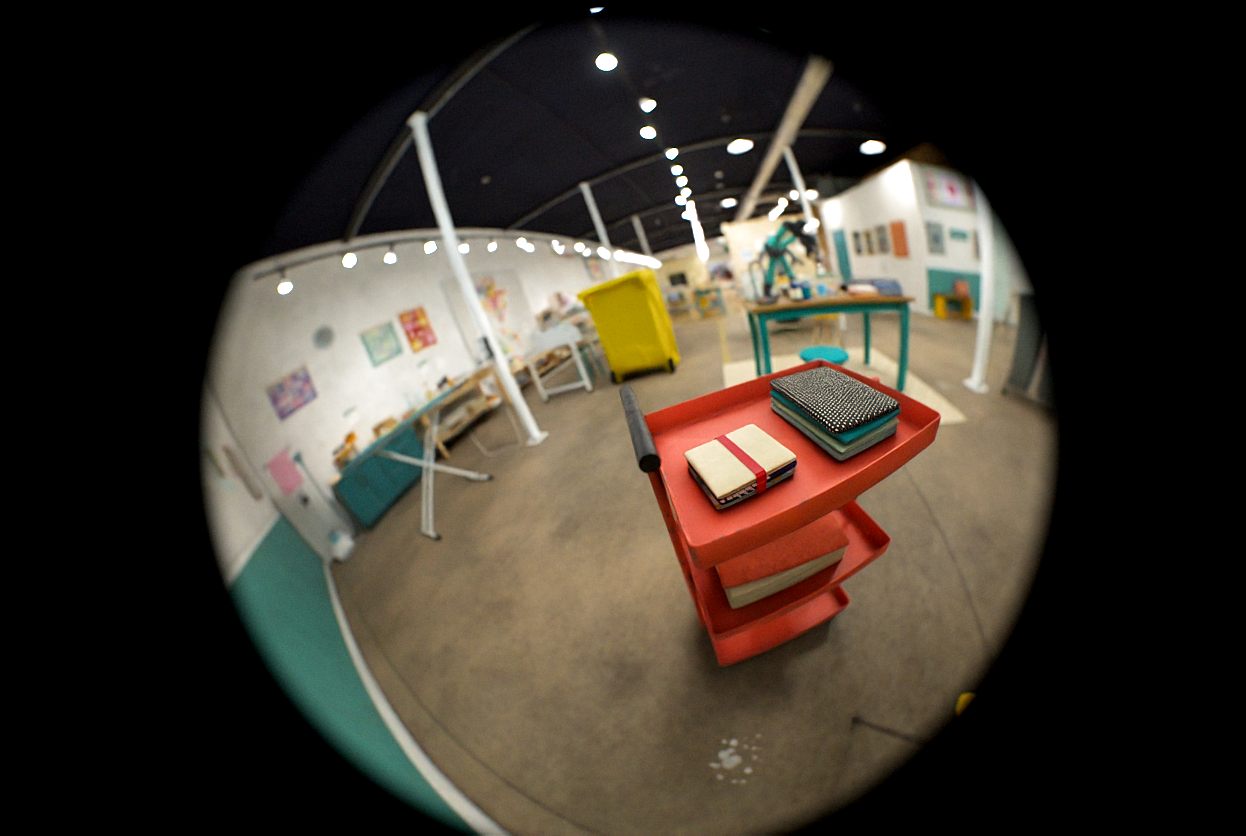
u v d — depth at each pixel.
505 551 1.405
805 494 0.284
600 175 3.921
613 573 1.100
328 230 1.349
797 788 0.187
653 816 0.222
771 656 0.589
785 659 0.559
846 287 1.413
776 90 1.240
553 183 3.771
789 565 0.408
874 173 3.056
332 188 0.847
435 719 0.510
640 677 0.667
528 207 4.476
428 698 0.598
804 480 0.303
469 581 1.246
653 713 0.542
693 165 4.180
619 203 6.066
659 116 2.155
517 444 2.806
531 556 1.322
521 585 1.157
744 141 2.185
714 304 6.253
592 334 8.632
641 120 2.229
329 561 1.777
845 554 0.434
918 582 0.495
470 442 3.554
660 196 6.140
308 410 1.786
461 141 1.528
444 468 2.008
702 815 0.200
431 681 0.682
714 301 6.226
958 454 0.737
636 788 0.315
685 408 0.513
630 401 0.358
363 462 2.190
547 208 4.932
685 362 3.416
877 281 2.534
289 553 0.887
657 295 2.956
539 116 1.648
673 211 8.001
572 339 3.207
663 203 6.865
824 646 0.532
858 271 4.578
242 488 0.605
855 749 0.205
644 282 2.544
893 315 2.964
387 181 1.418
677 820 0.200
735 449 0.353
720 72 1.081
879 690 0.311
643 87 1.432
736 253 4.397
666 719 0.514
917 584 0.492
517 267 5.767
